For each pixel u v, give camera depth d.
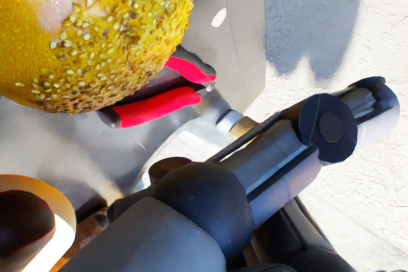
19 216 0.107
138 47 0.109
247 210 0.077
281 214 0.092
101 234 0.073
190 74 0.225
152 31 0.108
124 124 0.198
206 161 0.086
